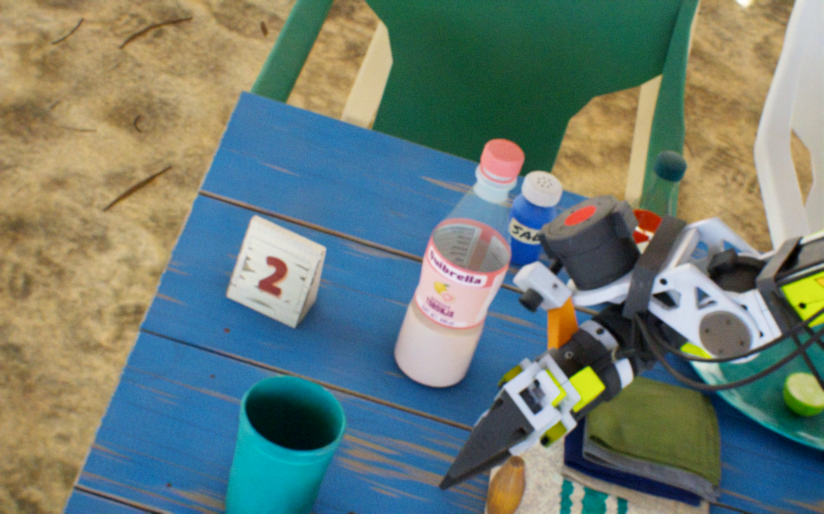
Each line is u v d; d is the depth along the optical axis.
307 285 1.566
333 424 1.366
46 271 2.666
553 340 1.388
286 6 3.390
